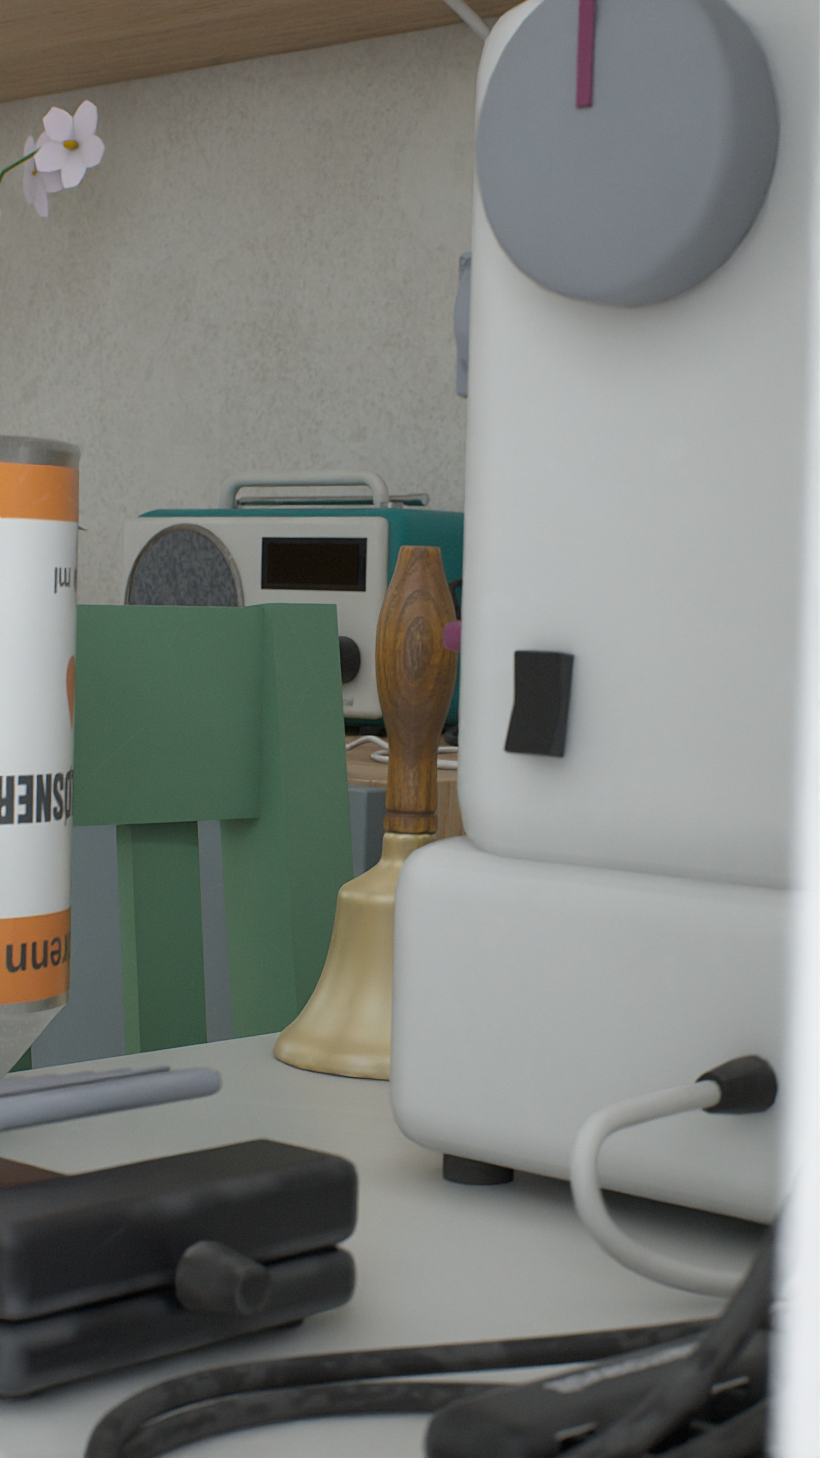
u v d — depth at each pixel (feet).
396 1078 2.084
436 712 2.608
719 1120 1.863
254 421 5.838
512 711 1.960
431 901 2.047
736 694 1.845
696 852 1.882
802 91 1.796
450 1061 2.037
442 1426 1.222
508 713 1.989
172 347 6.016
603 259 1.824
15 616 2.108
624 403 1.907
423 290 5.484
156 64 5.887
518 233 1.876
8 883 2.118
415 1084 2.062
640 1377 1.280
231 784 3.047
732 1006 1.853
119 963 4.130
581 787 1.942
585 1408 1.234
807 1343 0.465
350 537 4.971
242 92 5.841
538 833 1.981
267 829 3.068
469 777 2.028
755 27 1.821
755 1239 1.925
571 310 1.939
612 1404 1.243
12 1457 1.400
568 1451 1.202
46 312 6.320
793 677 1.812
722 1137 1.861
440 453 5.461
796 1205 0.466
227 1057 2.620
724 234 1.799
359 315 5.611
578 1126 1.951
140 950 2.981
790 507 1.810
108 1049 4.153
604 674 1.925
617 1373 1.286
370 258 5.585
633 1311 1.721
